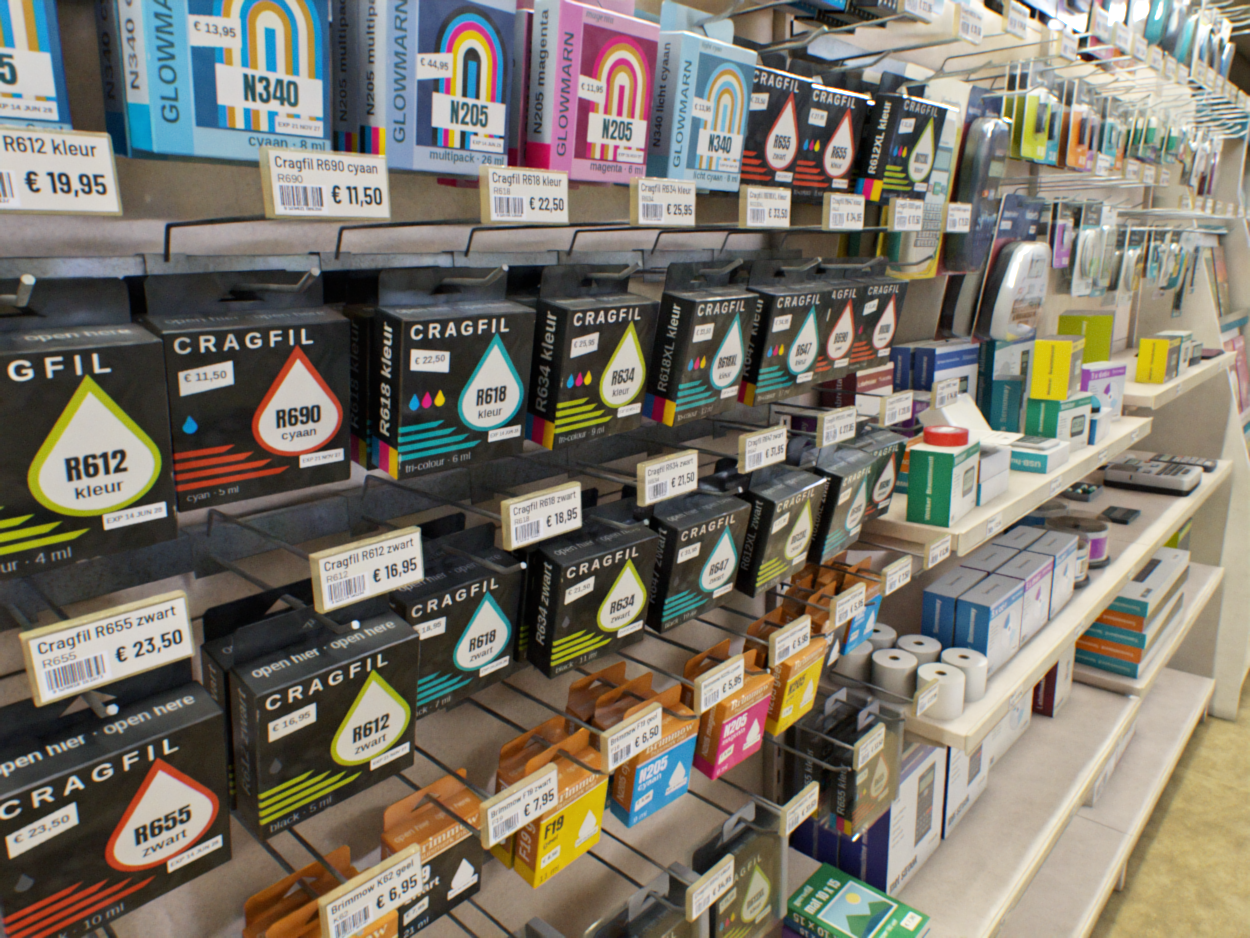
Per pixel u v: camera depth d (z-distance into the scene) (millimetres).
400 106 517
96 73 587
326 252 678
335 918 485
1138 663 1998
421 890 530
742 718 885
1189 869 2150
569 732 849
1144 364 2006
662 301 720
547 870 743
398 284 561
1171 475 2287
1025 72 1293
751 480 860
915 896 1386
